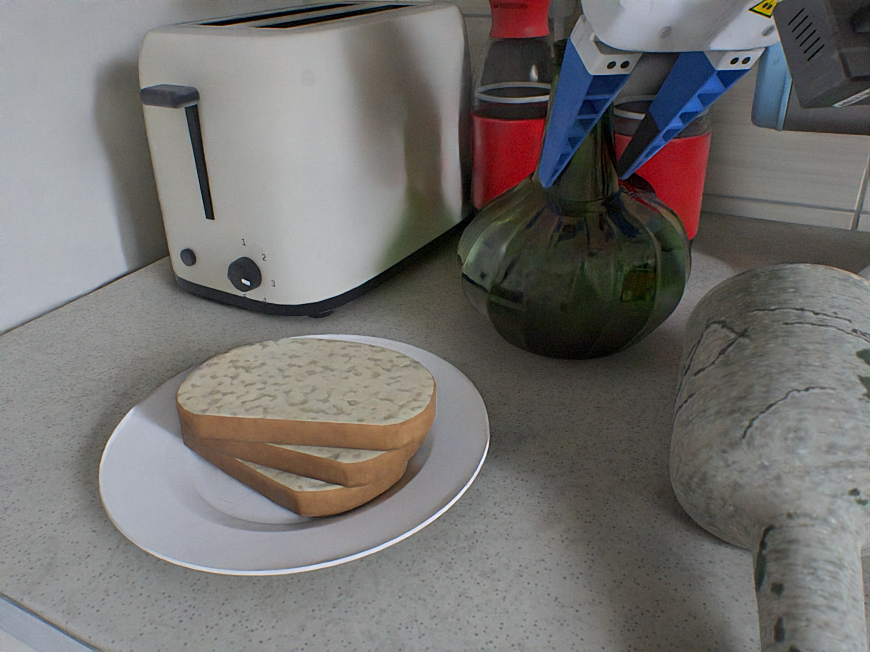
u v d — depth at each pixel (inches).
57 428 16.38
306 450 13.15
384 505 13.03
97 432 16.19
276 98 17.61
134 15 23.30
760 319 11.49
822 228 25.38
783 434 10.05
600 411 16.26
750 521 10.77
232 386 14.14
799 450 10.01
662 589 11.86
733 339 11.56
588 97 14.12
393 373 14.48
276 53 17.36
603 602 11.67
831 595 9.44
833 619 9.25
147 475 13.94
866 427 9.78
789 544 10.03
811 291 11.59
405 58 20.57
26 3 20.22
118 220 24.32
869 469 9.86
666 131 16.66
